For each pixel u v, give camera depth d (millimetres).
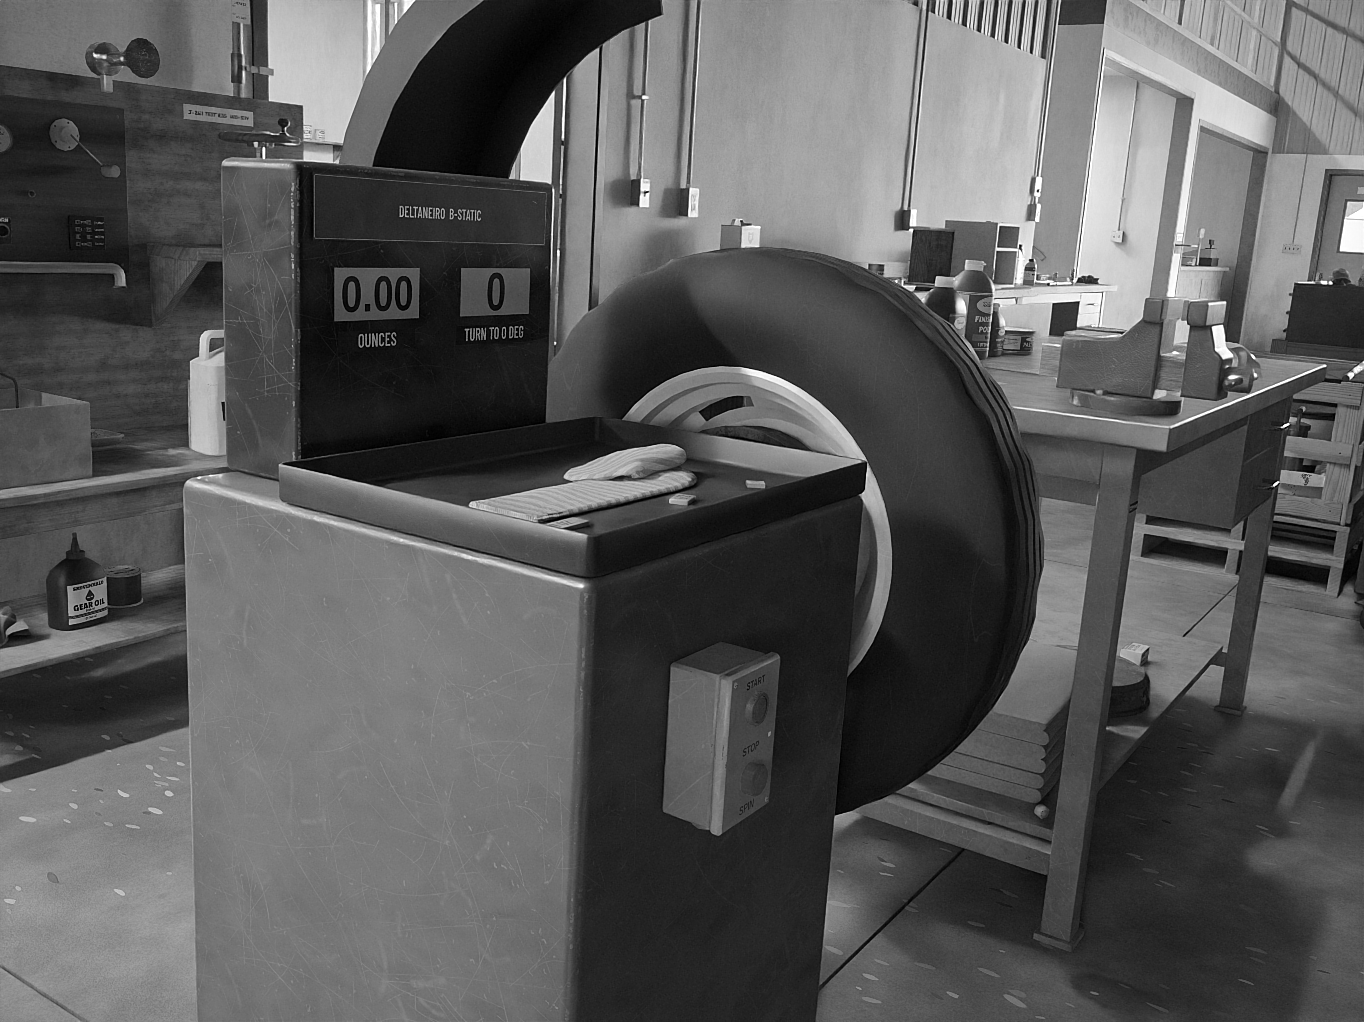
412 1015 1153
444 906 1107
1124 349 1983
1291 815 2667
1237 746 3022
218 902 1296
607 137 4841
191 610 1248
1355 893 2354
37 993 1834
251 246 1196
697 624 1102
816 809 1374
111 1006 1815
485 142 1989
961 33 7334
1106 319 12545
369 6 7481
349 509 1100
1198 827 2585
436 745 1083
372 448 1283
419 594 1068
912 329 1439
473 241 1351
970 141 7703
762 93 5690
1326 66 14762
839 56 6207
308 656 1160
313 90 11388
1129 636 3249
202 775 1279
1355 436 4292
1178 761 2913
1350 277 15056
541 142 4875
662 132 5123
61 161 2825
